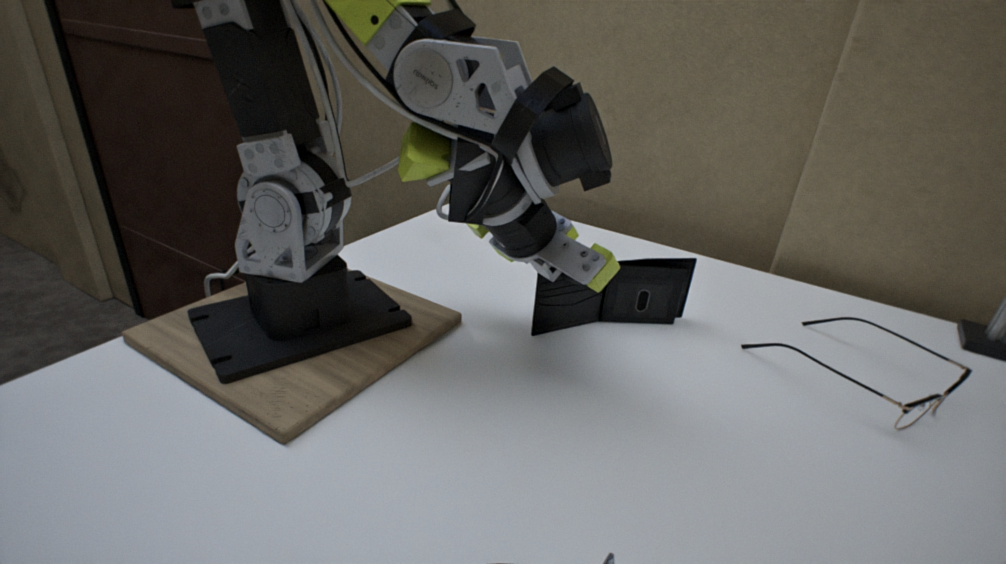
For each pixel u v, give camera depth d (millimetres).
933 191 646
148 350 487
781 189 777
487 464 407
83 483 370
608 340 568
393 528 354
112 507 355
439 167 393
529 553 343
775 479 411
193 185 1577
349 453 408
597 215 945
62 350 1907
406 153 394
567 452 423
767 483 407
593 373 516
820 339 596
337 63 1130
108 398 445
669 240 893
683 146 826
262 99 411
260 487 376
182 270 1808
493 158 388
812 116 724
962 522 386
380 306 559
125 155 1723
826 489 405
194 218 1643
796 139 744
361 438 423
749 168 789
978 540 373
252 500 366
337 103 496
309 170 447
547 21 865
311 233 457
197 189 1573
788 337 596
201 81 1375
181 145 1532
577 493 388
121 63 1539
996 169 609
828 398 503
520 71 416
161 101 1503
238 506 361
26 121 1933
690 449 434
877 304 679
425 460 407
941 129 621
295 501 367
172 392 456
